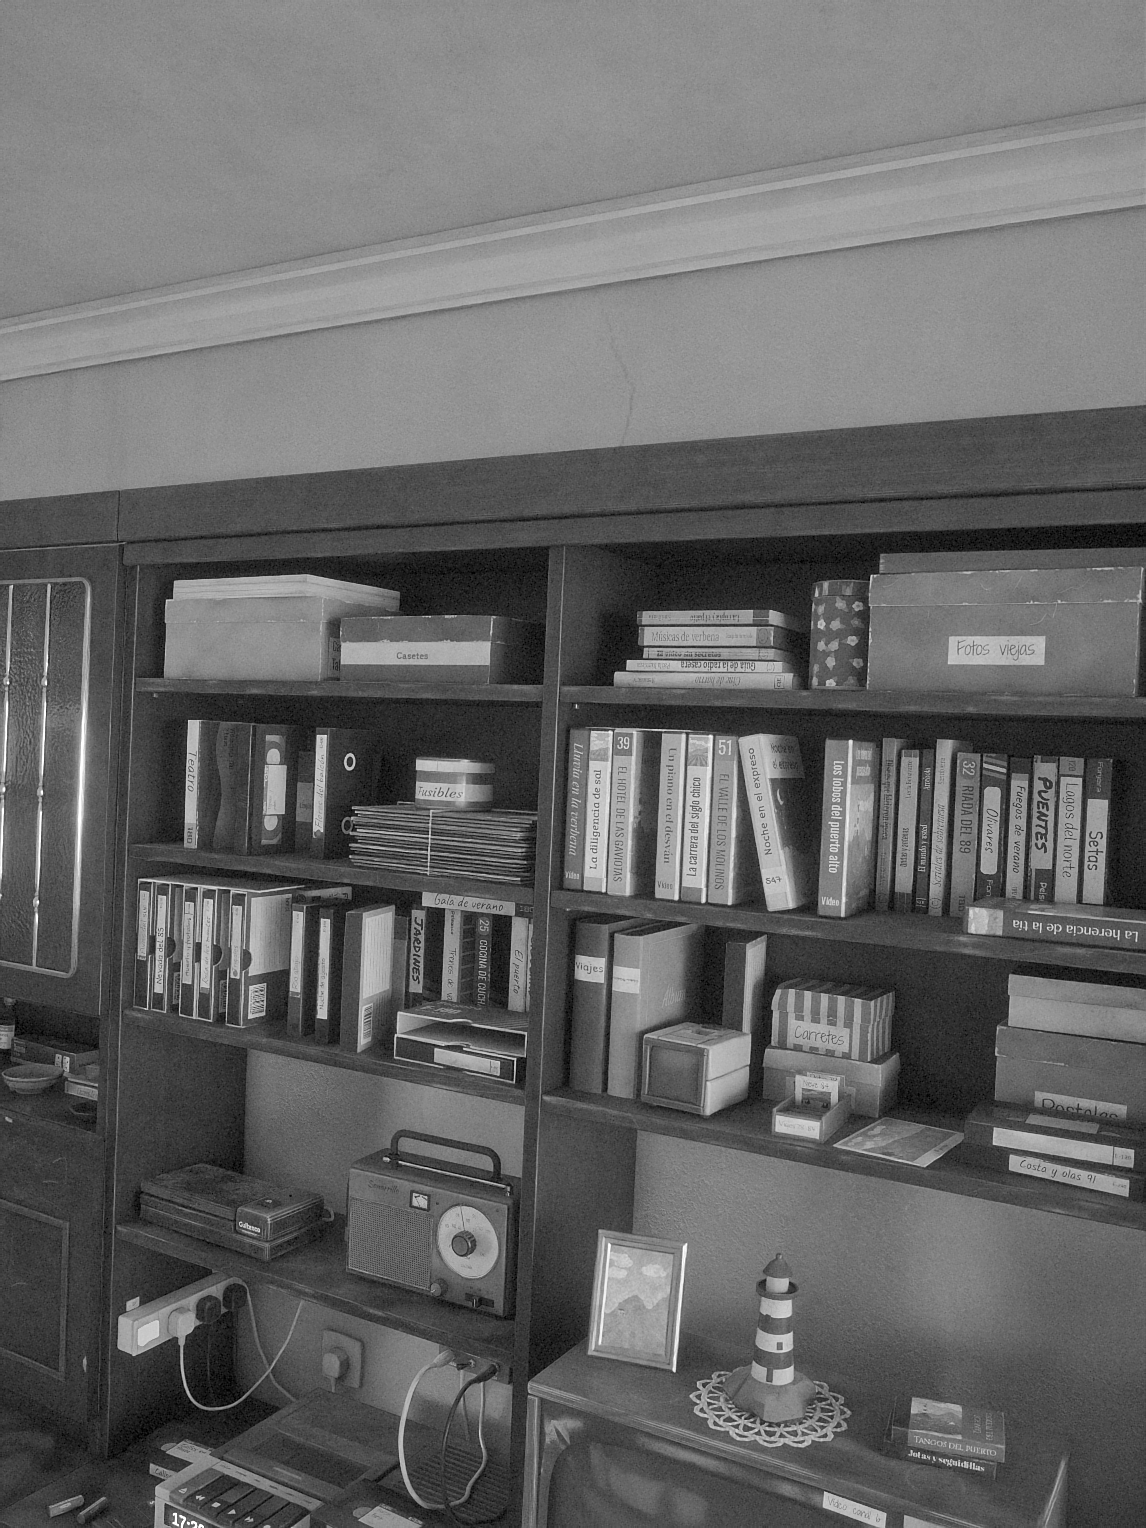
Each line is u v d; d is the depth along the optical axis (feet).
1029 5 4.118
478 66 4.675
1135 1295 4.918
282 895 6.284
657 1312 4.783
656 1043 5.015
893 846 5.003
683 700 4.893
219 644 6.195
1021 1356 5.122
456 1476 5.722
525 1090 5.209
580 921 5.295
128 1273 6.458
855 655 4.801
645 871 5.170
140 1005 6.383
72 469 7.938
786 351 5.665
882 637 4.612
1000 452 4.236
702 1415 4.409
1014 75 4.553
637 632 5.733
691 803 4.924
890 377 5.436
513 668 5.555
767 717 5.620
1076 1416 5.015
